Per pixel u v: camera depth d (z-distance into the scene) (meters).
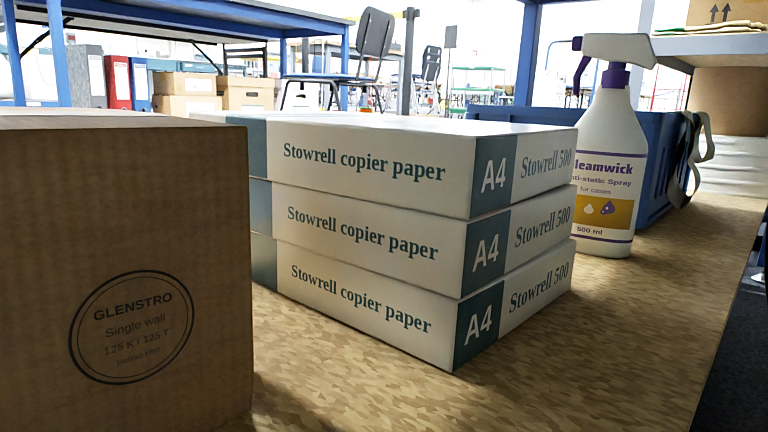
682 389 0.312
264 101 2.982
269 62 22.107
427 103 20.238
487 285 0.335
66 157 0.183
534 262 0.390
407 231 0.322
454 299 0.309
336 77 2.431
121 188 0.199
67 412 0.201
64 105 2.047
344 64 3.234
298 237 0.395
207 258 0.233
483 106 0.800
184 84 2.573
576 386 0.311
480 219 0.307
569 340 0.371
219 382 0.252
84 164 0.188
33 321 0.185
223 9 2.513
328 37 24.270
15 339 0.182
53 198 0.182
